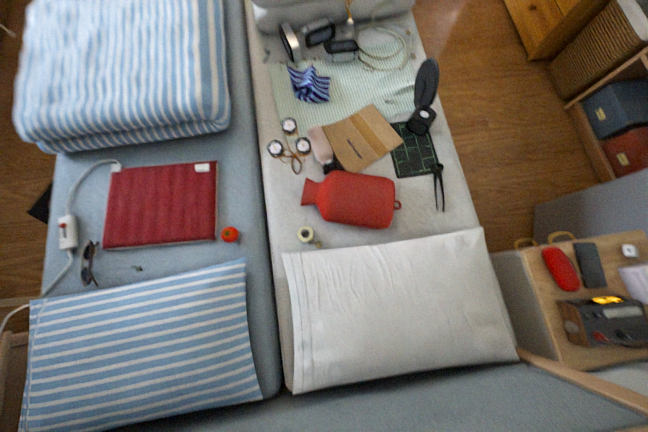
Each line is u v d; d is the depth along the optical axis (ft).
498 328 2.417
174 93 2.713
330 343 2.281
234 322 2.394
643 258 2.683
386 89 3.333
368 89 3.339
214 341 2.272
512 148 5.183
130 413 2.137
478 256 2.577
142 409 2.142
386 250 2.570
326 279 2.452
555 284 2.615
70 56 2.829
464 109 5.411
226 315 2.376
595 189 3.704
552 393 1.891
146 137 2.950
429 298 2.352
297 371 2.359
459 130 5.285
